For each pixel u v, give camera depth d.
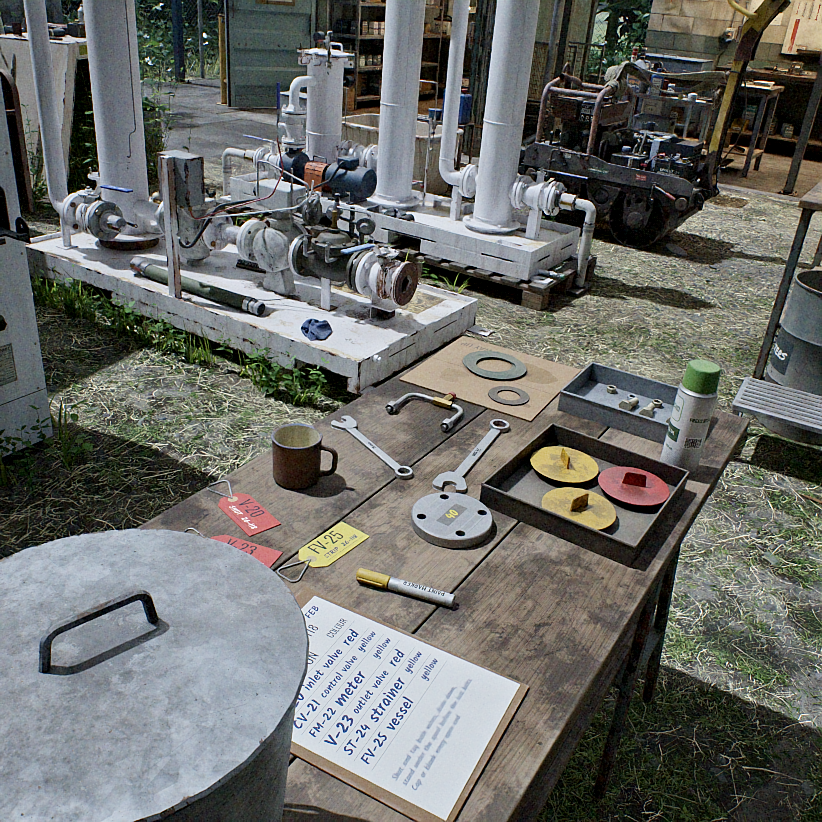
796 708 2.065
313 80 5.098
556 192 4.608
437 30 11.876
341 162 4.939
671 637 2.260
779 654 2.232
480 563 1.209
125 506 2.596
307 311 3.680
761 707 2.059
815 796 1.837
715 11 10.272
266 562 1.161
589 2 10.789
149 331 3.625
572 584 1.173
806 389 3.257
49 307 3.980
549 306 4.554
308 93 5.219
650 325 4.412
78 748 0.506
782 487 3.020
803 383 3.256
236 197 5.426
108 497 2.632
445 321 3.712
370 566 1.173
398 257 5.135
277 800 0.613
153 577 0.650
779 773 1.885
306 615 1.067
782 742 1.966
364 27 10.202
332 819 0.818
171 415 3.135
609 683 1.672
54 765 0.496
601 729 1.957
